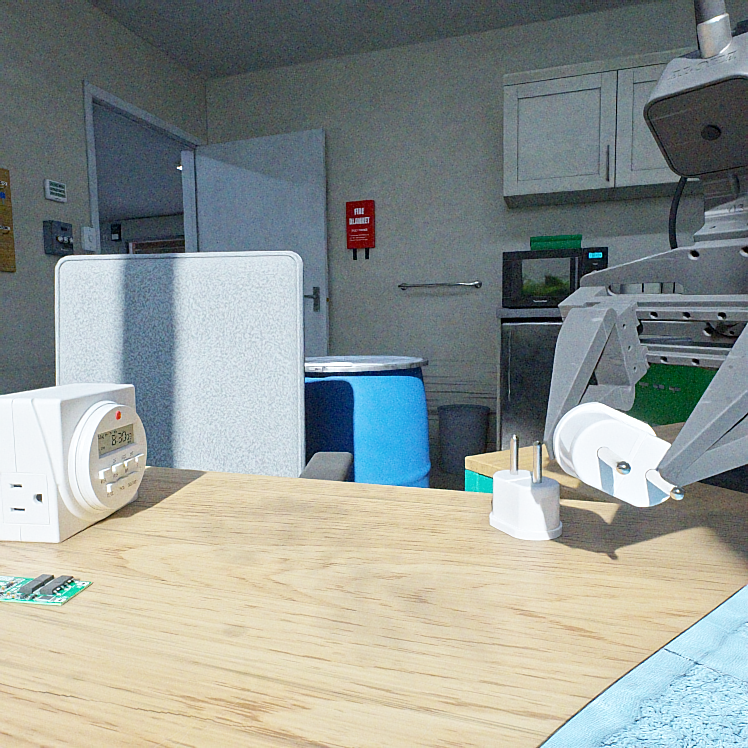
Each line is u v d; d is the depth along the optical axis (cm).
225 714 16.7
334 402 135.5
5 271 247.9
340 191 360.0
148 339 96.0
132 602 23.6
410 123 342.2
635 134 275.9
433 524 32.1
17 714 16.8
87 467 30.4
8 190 247.6
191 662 19.3
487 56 324.9
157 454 95.7
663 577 25.1
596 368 28.7
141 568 26.9
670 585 24.4
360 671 18.7
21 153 254.9
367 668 18.8
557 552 28.0
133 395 36.5
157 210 913.5
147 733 16.0
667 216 303.2
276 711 16.8
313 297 348.8
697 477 19.9
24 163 256.4
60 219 275.1
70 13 278.9
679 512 33.5
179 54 347.2
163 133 349.6
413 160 343.6
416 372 147.8
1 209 244.6
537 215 323.9
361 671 18.7
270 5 295.3
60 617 22.4
